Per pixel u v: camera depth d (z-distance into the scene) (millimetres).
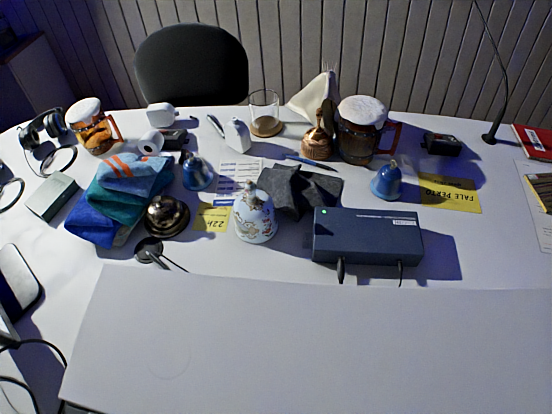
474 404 294
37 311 569
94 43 1770
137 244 655
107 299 408
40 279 615
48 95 1817
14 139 968
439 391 310
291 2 1513
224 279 418
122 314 394
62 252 656
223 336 372
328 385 329
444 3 1368
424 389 314
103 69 1933
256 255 626
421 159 756
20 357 507
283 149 804
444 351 337
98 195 631
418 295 384
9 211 749
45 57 1721
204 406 322
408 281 568
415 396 311
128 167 655
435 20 1455
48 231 696
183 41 1063
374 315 374
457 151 742
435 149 749
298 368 344
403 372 329
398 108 1961
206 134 862
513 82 1629
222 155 805
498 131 814
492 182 698
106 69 1933
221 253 633
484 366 319
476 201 666
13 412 443
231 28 1668
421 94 1847
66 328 546
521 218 628
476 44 1505
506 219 631
